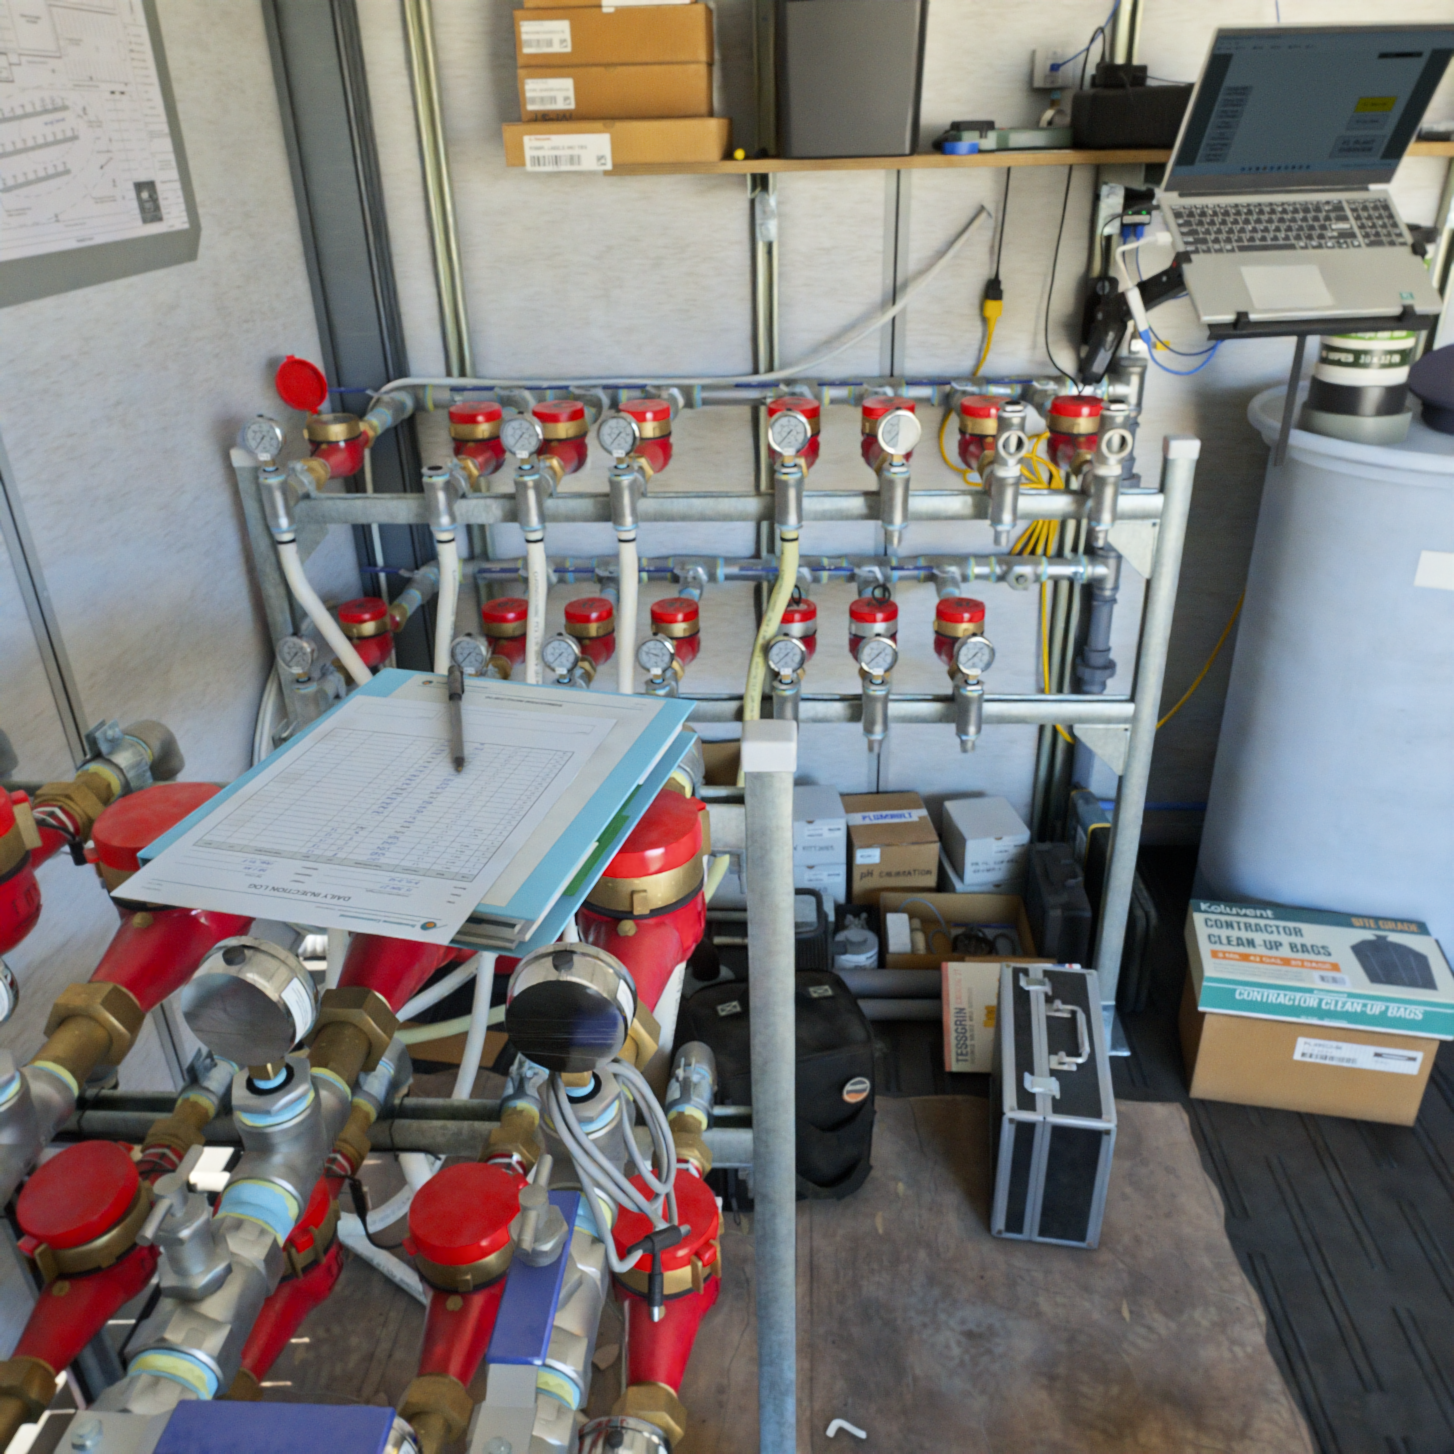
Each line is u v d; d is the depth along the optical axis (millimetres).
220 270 2086
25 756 1577
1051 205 2388
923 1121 2243
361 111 2357
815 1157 2011
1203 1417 1724
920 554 2729
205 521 2040
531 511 1919
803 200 2411
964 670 2003
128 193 1805
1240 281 1707
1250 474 2603
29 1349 970
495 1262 996
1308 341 2474
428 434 2672
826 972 2139
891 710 2138
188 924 843
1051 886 2572
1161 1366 1795
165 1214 539
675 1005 1242
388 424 2422
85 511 1703
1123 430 1786
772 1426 1419
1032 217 2400
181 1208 550
